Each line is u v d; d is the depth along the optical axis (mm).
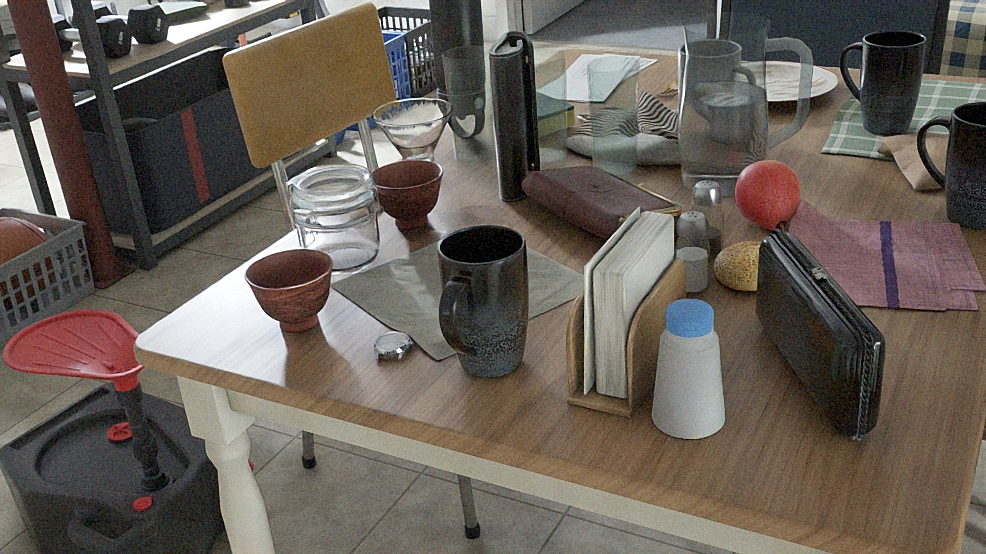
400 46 3887
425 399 951
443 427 912
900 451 838
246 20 3085
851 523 770
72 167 2695
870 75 1392
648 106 1540
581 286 1114
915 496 790
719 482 821
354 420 957
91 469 1887
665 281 925
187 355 1050
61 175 2707
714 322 1032
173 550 1784
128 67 2724
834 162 1360
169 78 3354
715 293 1082
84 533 1714
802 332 882
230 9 3173
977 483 1890
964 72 3061
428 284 1143
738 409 903
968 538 1771
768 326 968
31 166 2939
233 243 3021
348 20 1894
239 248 2988
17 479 1827
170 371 1056
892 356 957
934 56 1961
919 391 907
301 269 1100
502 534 1863
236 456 1150
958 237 1147
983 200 1138
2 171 3687
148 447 1789
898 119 1406
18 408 2338
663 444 868
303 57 1812
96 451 1930
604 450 867
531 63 1275
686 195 1302
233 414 1127
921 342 974
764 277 961
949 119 1159
